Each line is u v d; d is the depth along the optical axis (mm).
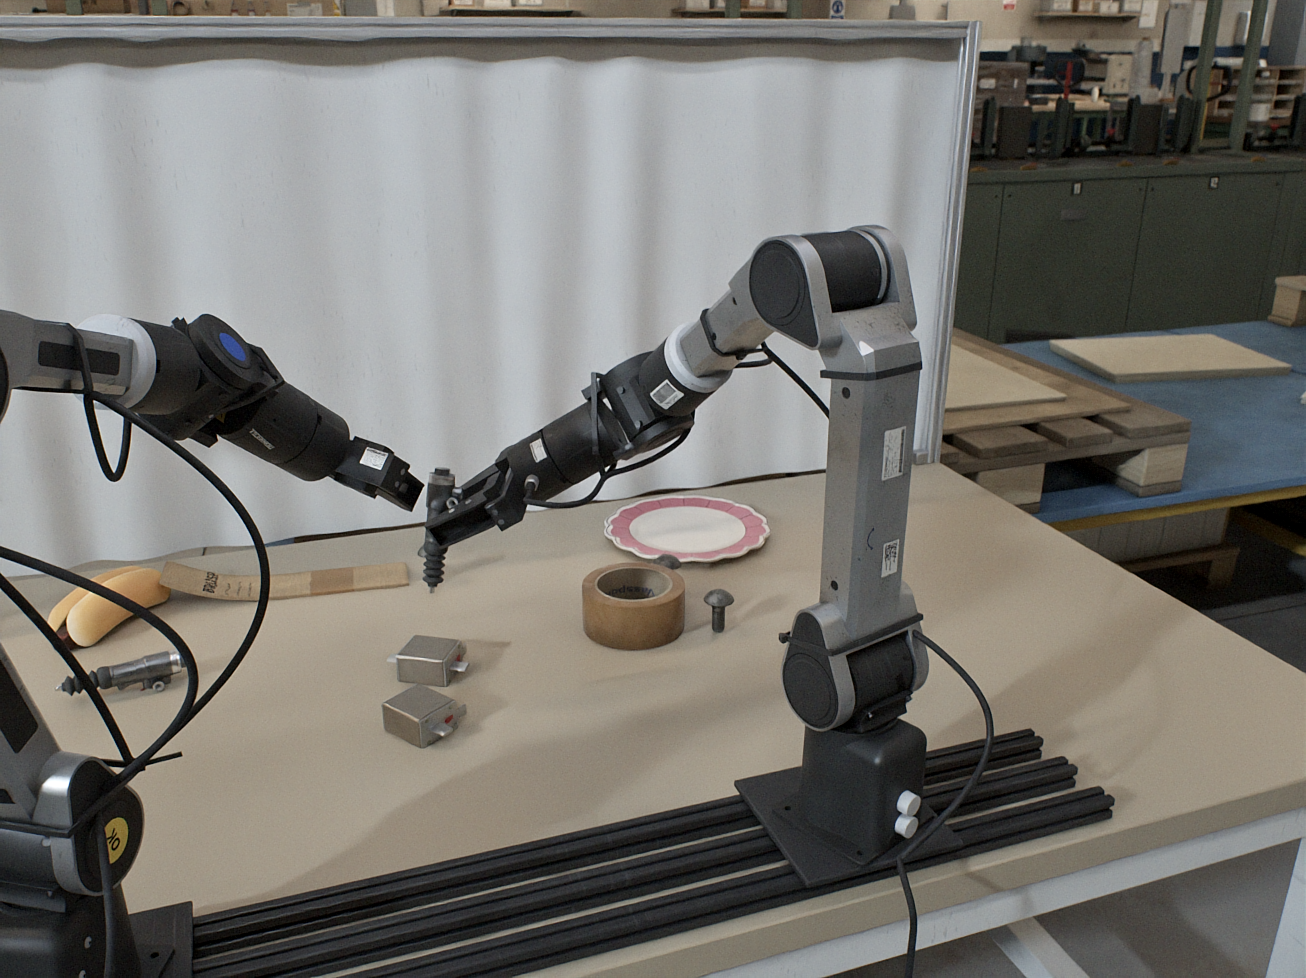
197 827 907
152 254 1272
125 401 688
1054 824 898
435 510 1019
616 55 1359
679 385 904
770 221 1501
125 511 1350
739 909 812
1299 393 2831
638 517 1470
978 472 2033
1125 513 2218
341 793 949
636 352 1494
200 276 1293
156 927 768
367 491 872
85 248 1244
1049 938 1556
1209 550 2987
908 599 837
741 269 807
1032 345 3271
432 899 826
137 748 1008
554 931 776
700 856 845
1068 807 899
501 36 1279
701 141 1438
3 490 1297
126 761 663
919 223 1589
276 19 1196
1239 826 975
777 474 1935
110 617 1182
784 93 1446
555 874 857
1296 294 3458
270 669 1135
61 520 1331
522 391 1461
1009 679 1119
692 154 1441
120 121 1212
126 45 1192
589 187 1409
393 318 1383
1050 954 1528
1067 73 9166
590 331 1473
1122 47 12514
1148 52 8836
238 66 1226
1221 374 2954
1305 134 5187
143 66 1206
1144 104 4859
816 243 746
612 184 1411
